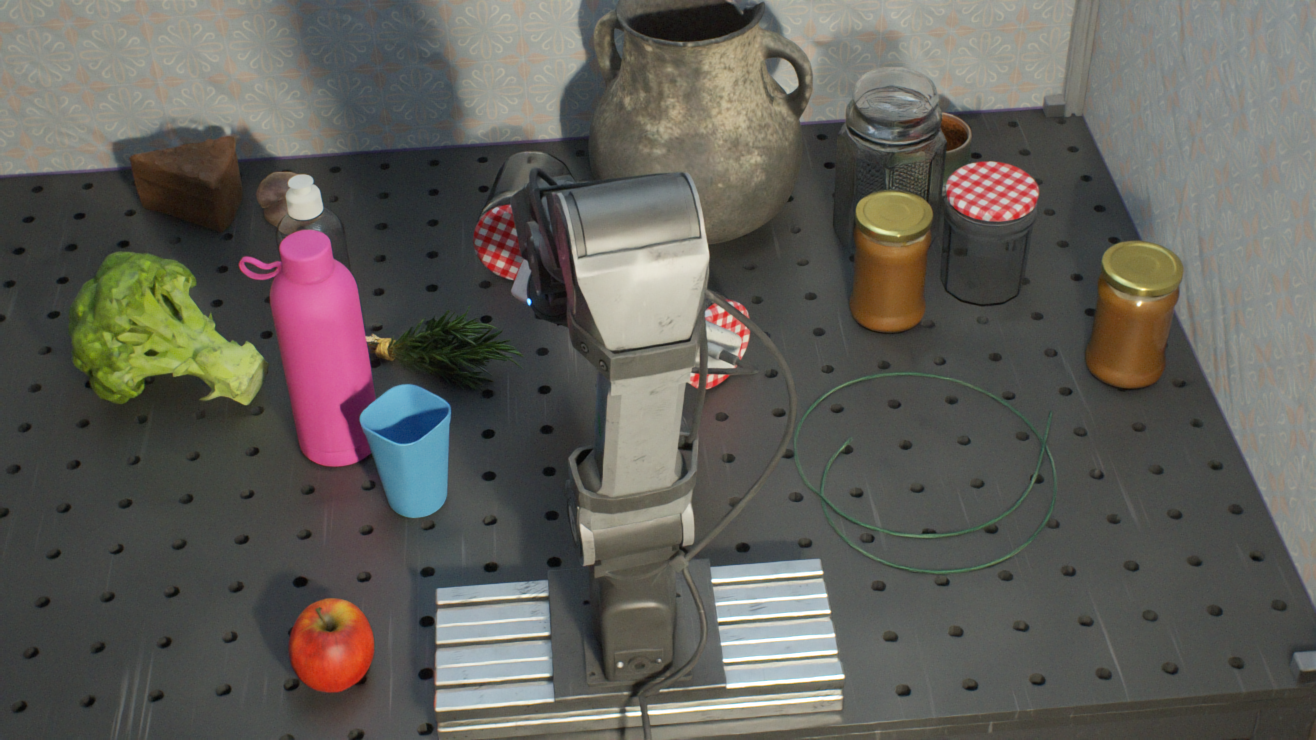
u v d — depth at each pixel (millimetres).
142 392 1684
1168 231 1738
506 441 1624
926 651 1432
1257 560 1511
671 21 1796
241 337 1741
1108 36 1879
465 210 1887
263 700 1410
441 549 1526
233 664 1438
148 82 1891
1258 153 1502
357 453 1596
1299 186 1424
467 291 1786
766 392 1665
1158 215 1763
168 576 1510
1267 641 1432
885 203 1677
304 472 1600
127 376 1613
